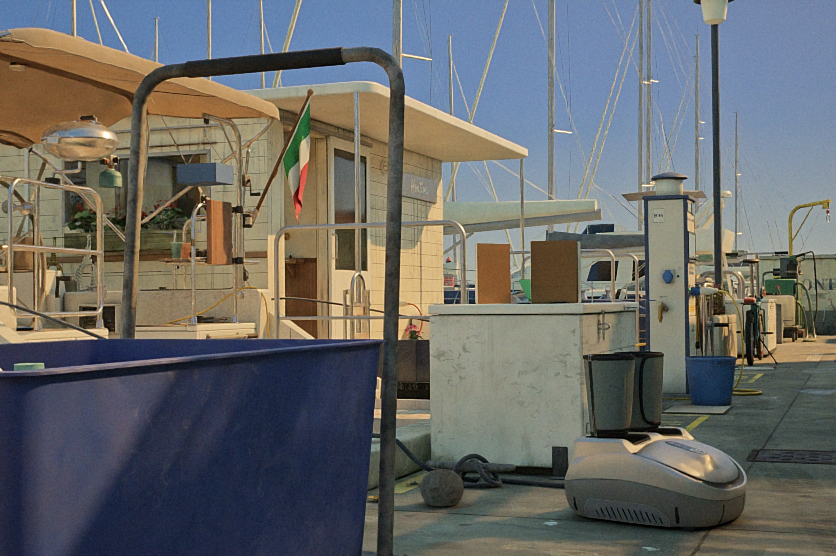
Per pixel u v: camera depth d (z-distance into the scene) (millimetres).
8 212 5073
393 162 1892
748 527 2952
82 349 1937
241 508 1403
